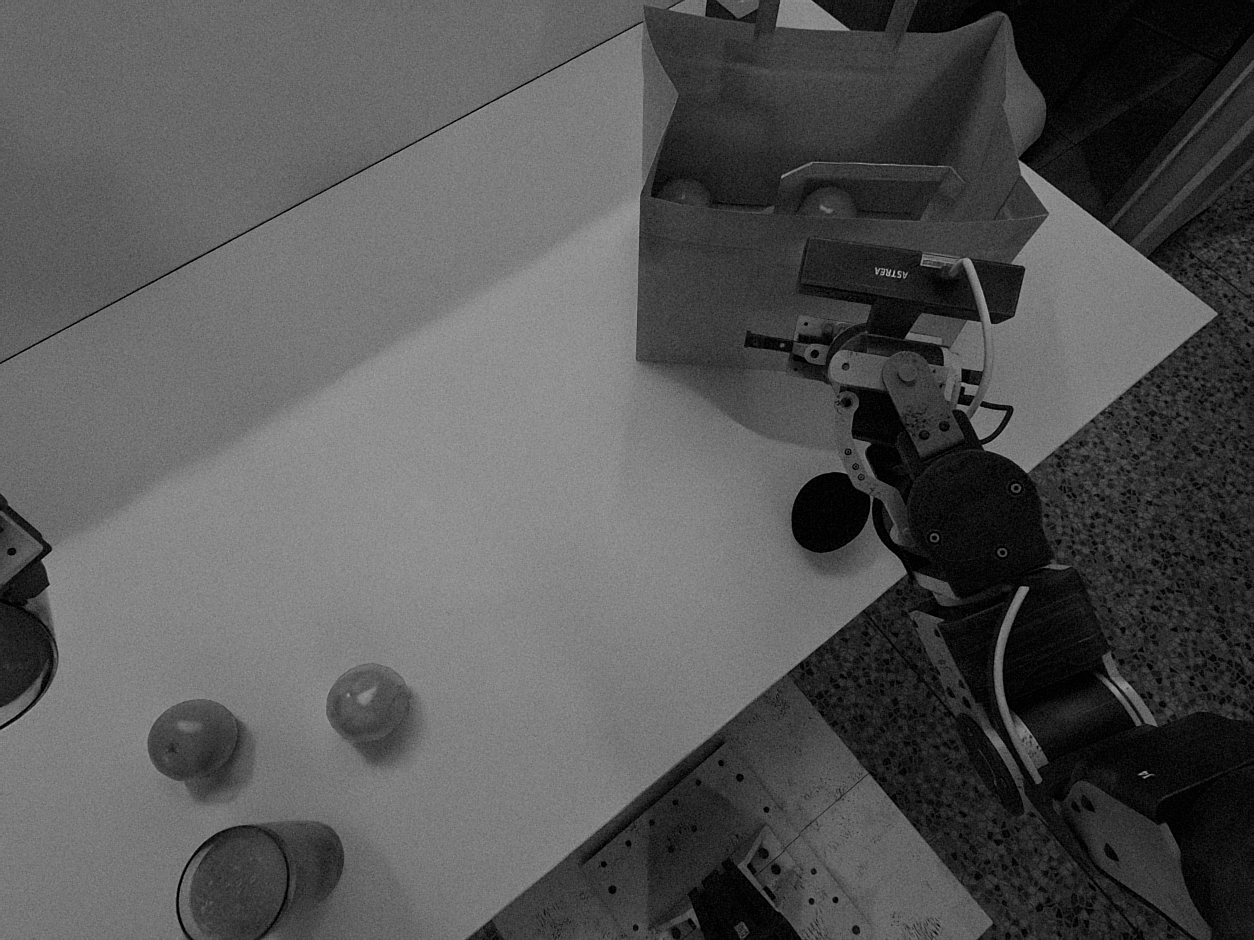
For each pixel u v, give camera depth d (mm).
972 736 385
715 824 799
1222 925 187
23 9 568
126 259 777
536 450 728
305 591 675
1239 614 1356
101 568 687
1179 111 1857
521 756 616
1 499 249
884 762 1266
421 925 569
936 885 781
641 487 711
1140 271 802
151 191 739
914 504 358
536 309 794
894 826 804
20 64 593
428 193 861
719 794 811
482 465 722
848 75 642
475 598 670
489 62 872
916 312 413
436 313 794
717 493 707
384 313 795
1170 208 1542
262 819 600
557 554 685
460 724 627
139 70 650
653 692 635
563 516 700
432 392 756
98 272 769
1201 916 240
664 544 688
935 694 1309
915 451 361
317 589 676
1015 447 721
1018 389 747
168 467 727
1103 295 790
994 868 1200
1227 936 183
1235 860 193
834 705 1304
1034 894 1184
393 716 584
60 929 572
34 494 717
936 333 682
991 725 379
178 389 762
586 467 720
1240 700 1297
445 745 621
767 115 695
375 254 827
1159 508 1440
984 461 354
